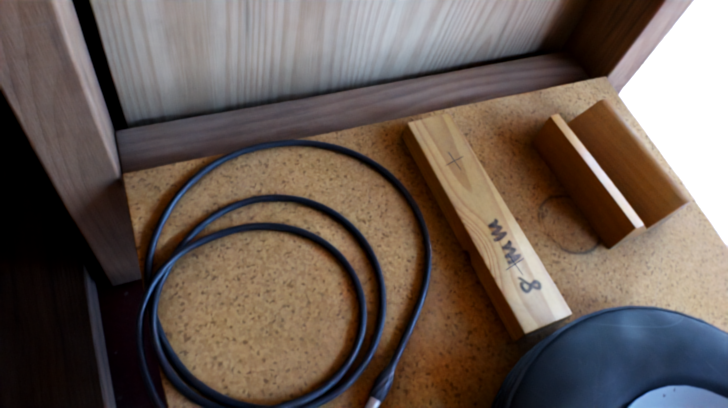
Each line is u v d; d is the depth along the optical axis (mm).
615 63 563
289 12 443
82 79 329
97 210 446
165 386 344
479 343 395
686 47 968
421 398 367
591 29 582
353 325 386
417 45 538
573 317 419
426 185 462
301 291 393
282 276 396
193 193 420
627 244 464
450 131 471
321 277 401
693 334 354
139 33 407
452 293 412
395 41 521
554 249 449
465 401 371
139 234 395
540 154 500
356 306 394
